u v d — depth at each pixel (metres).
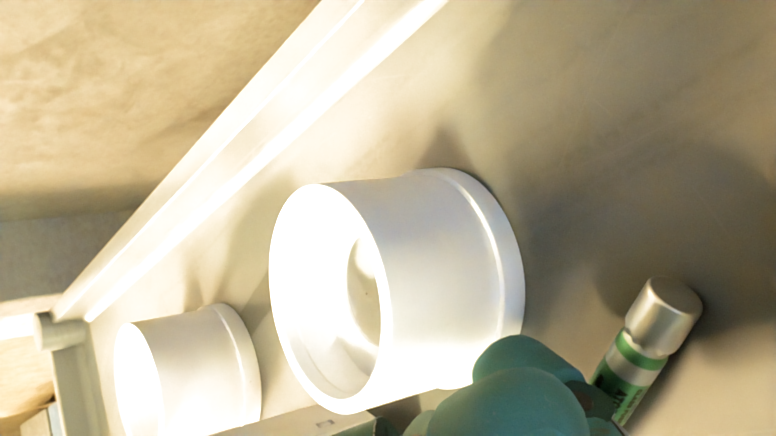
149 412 0.383
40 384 1.314
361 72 0.271
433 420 0.133
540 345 0.191
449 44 0.235
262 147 0.328
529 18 0.209
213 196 0.375
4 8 0.368
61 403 0.580
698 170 0.174
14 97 0.453
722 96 0.168
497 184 0.224
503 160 0.222
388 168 0.265
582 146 0.199
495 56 0.220
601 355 0.200
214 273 0.389
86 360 0.594
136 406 0.382
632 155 0.187
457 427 0.125
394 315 0.194
